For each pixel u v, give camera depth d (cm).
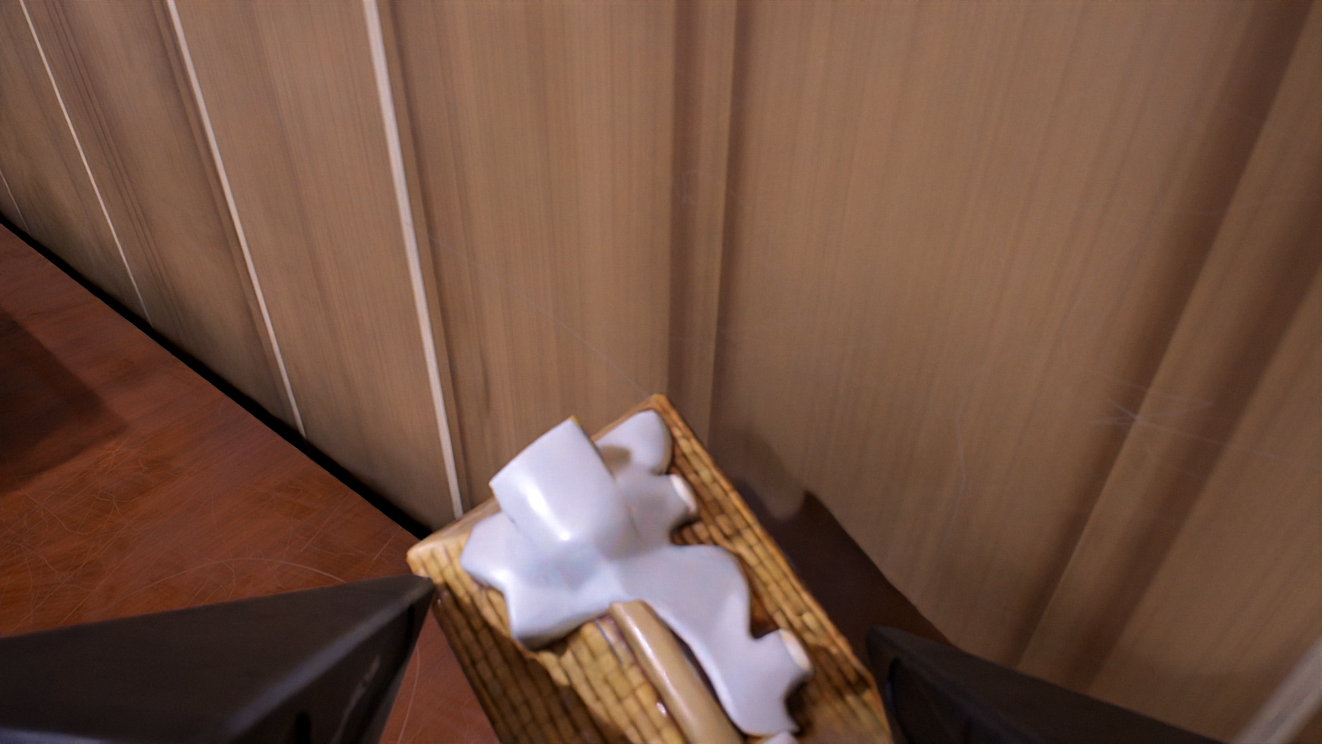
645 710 9.0
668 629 9.2
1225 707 11.7
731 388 15.3
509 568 9.4
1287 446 9.6
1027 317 10.9
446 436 24.1
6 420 30.4
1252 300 9.1
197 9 22.1
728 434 16.0
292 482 27.5
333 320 25.6
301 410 31.4
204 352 36.3
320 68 19.4
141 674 5.6
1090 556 12.0
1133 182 9.4
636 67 13.3
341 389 27.7
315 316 26.3
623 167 14.5
